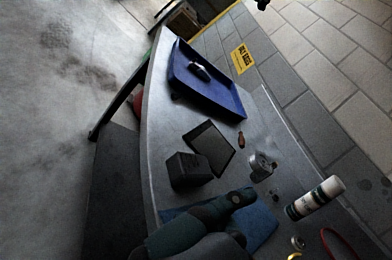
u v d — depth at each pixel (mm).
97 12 839
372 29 1074
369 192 553
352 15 1208
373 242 388
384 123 721
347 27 1154
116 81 813
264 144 686
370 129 727
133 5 1496
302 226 376
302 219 413
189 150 301
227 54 1414
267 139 757
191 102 443
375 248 367
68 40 478
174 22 1798
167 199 159
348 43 1073
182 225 51
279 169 610
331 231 442
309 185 629
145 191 145
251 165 469
